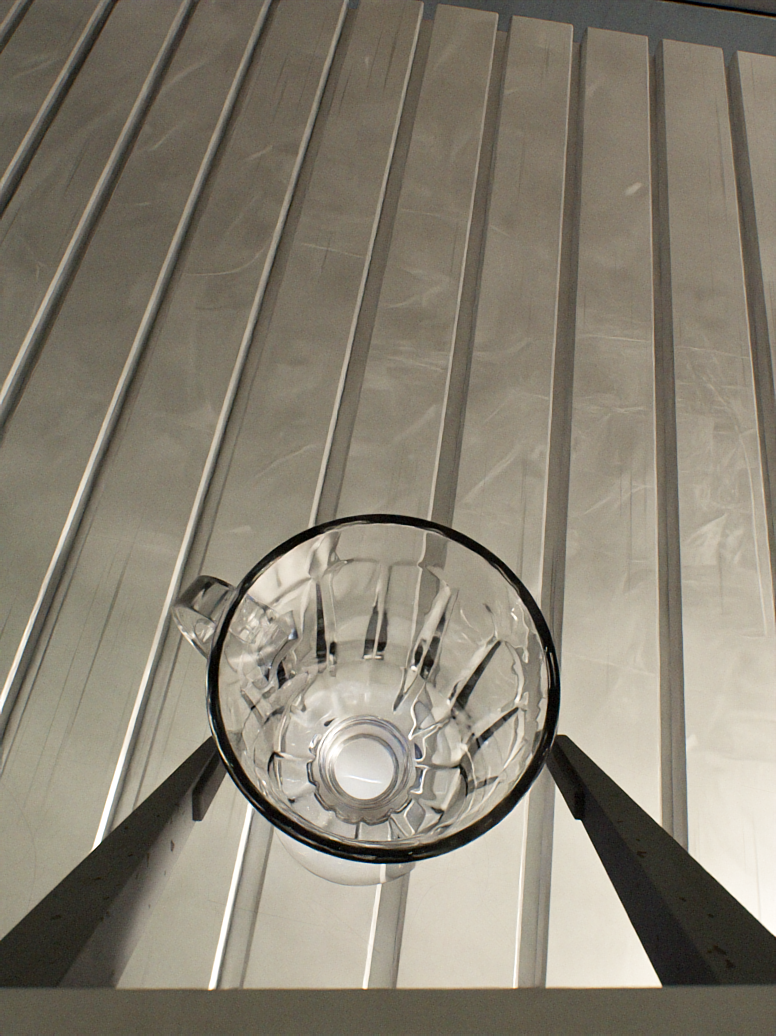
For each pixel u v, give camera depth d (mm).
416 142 476
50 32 503
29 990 61
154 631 327
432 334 409
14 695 319
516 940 283
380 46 518
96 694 313
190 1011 59
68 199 436
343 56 513
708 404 400
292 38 516
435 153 473
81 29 506
